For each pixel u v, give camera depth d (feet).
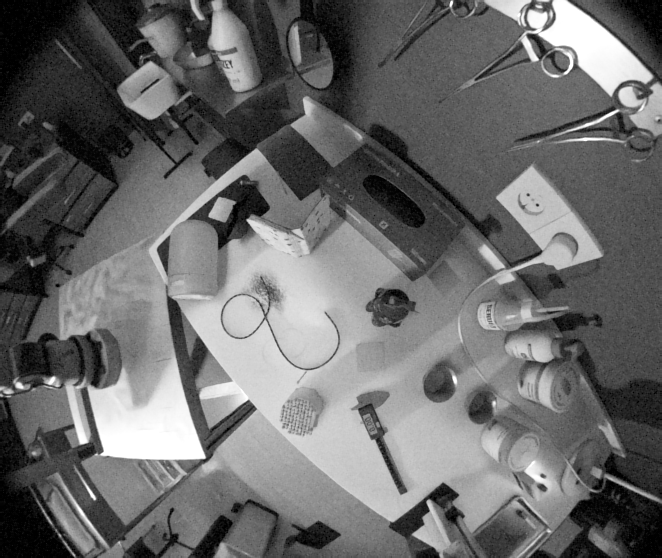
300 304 1.261
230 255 1.307
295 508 3.462
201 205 1.369
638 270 0.471
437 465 1.097
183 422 1.300
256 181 1.348
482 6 0.331
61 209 3.339
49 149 2.235
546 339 0.908
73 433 3.408
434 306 1.264
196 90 1.198
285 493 3.530
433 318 1.253
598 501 1.165
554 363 0.971
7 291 2.587
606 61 0.201
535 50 0.340
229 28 0.727
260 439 3.743
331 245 1.320
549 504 0.982
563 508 0.958
